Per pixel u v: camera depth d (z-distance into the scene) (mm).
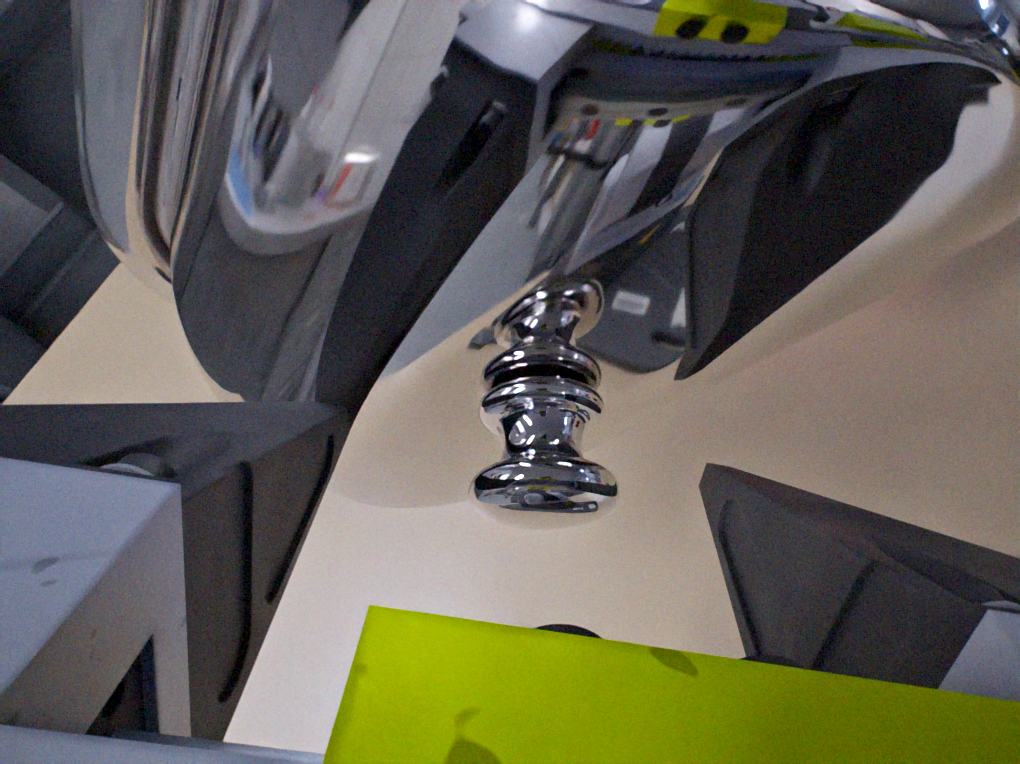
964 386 284
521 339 86
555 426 92
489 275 76
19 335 1226
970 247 77
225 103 87
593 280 74
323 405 108
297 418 93
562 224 67
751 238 68
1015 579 71
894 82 52
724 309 80
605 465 302
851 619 71
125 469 55
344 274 85
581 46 53
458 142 64
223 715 70
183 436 71
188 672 58
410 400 104
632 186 62
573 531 295
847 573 72
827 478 283
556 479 84
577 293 77
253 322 105
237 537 67
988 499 269
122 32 98
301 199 81
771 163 59
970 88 52
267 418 89
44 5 1764
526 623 286
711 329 84
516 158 63
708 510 114
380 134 68
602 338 86
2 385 849
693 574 280
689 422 301
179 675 56
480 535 302
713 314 81
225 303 108
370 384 102
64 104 1692
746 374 303
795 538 84
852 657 70
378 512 314
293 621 305
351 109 68
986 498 269
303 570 312
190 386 356
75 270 1512
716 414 300
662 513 290
